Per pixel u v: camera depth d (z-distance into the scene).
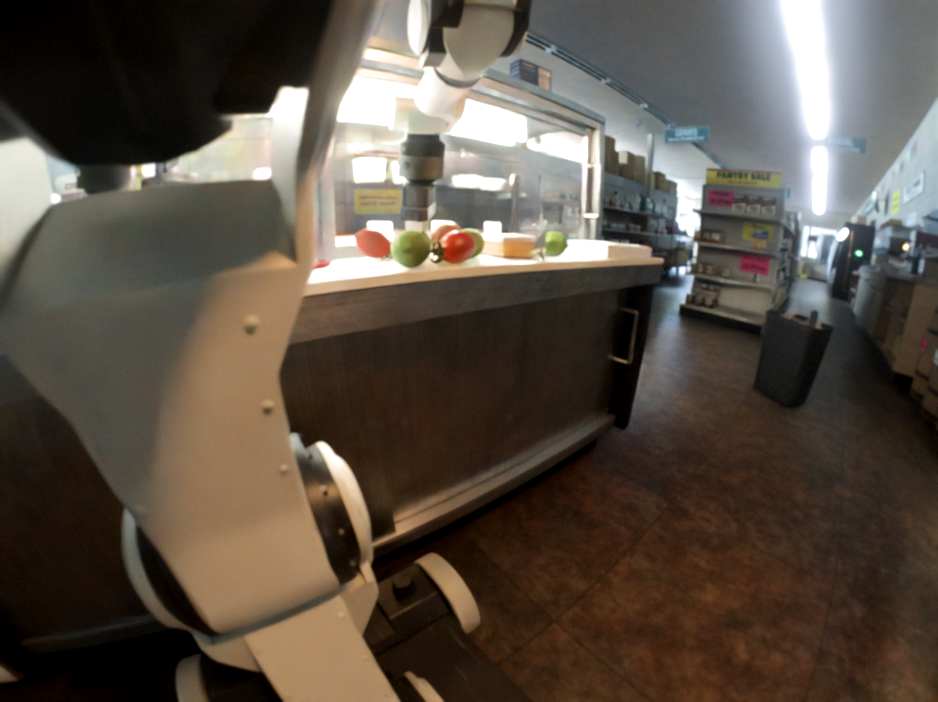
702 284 3.431
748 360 2.223
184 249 0.120
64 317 0.080
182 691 0.277
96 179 0.281
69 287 0.083
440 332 0.681
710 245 3.142
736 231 3.148
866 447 1.056
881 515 0.683
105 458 0.103
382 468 0.646
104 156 0.076
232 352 0.134
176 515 0.135
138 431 0.113
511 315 0.788
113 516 0.341
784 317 1.515
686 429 1.415
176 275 0.110
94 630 0.302
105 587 0.328
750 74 2.856
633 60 3.323
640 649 0.549
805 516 0.805
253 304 0.133
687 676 0.461
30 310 0.069
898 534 0.580
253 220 0.149
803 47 1.847
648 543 0.849
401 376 0.653
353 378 0.563
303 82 0.101
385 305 0.493
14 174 0.064
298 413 0.516
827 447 1.127
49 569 0.258
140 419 0.112
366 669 0.246
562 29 2.870
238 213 0.149
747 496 0.960
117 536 0.346
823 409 1.448
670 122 5.168
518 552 0.860
